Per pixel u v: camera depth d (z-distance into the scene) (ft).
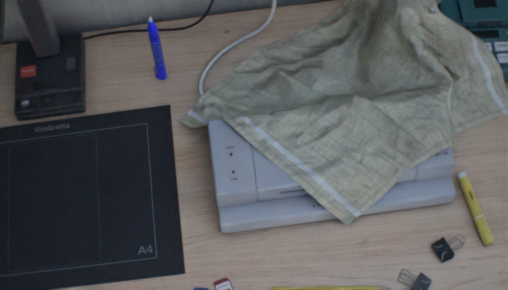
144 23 5.183
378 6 4.737
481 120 4.685
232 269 4.322
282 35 5.024
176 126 4.747
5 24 5.012
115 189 4.563
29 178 4.616
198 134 4.716
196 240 4.408
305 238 4.389
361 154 4.311
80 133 4.743
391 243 4.356
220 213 4.356
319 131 4.396
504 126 4.665
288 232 4.410
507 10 4.844
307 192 4.341
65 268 4.350
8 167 4.655
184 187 4.560
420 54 4.524
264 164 4.326
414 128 4.352
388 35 4.624
